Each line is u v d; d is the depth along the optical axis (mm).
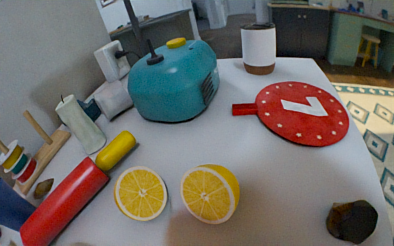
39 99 372
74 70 485
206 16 6562
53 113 423
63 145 341
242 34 324
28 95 336
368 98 1072
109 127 344
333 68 1588
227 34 3491
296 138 203
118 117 365
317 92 264
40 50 349
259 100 281
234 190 134
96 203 205
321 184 152
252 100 297
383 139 742
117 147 233
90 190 195
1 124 260
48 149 322
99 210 196
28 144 341
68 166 279
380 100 997
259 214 153
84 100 540
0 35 216
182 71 241
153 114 289
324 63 1716
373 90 1121
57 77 425
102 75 613
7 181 265
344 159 161
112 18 2592
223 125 267
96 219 185
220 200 139
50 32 366
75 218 189
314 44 1677
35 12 295
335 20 1315
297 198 152
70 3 403
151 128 305
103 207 199
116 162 236
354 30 1203
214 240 145
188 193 161
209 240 146
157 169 232
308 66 349
